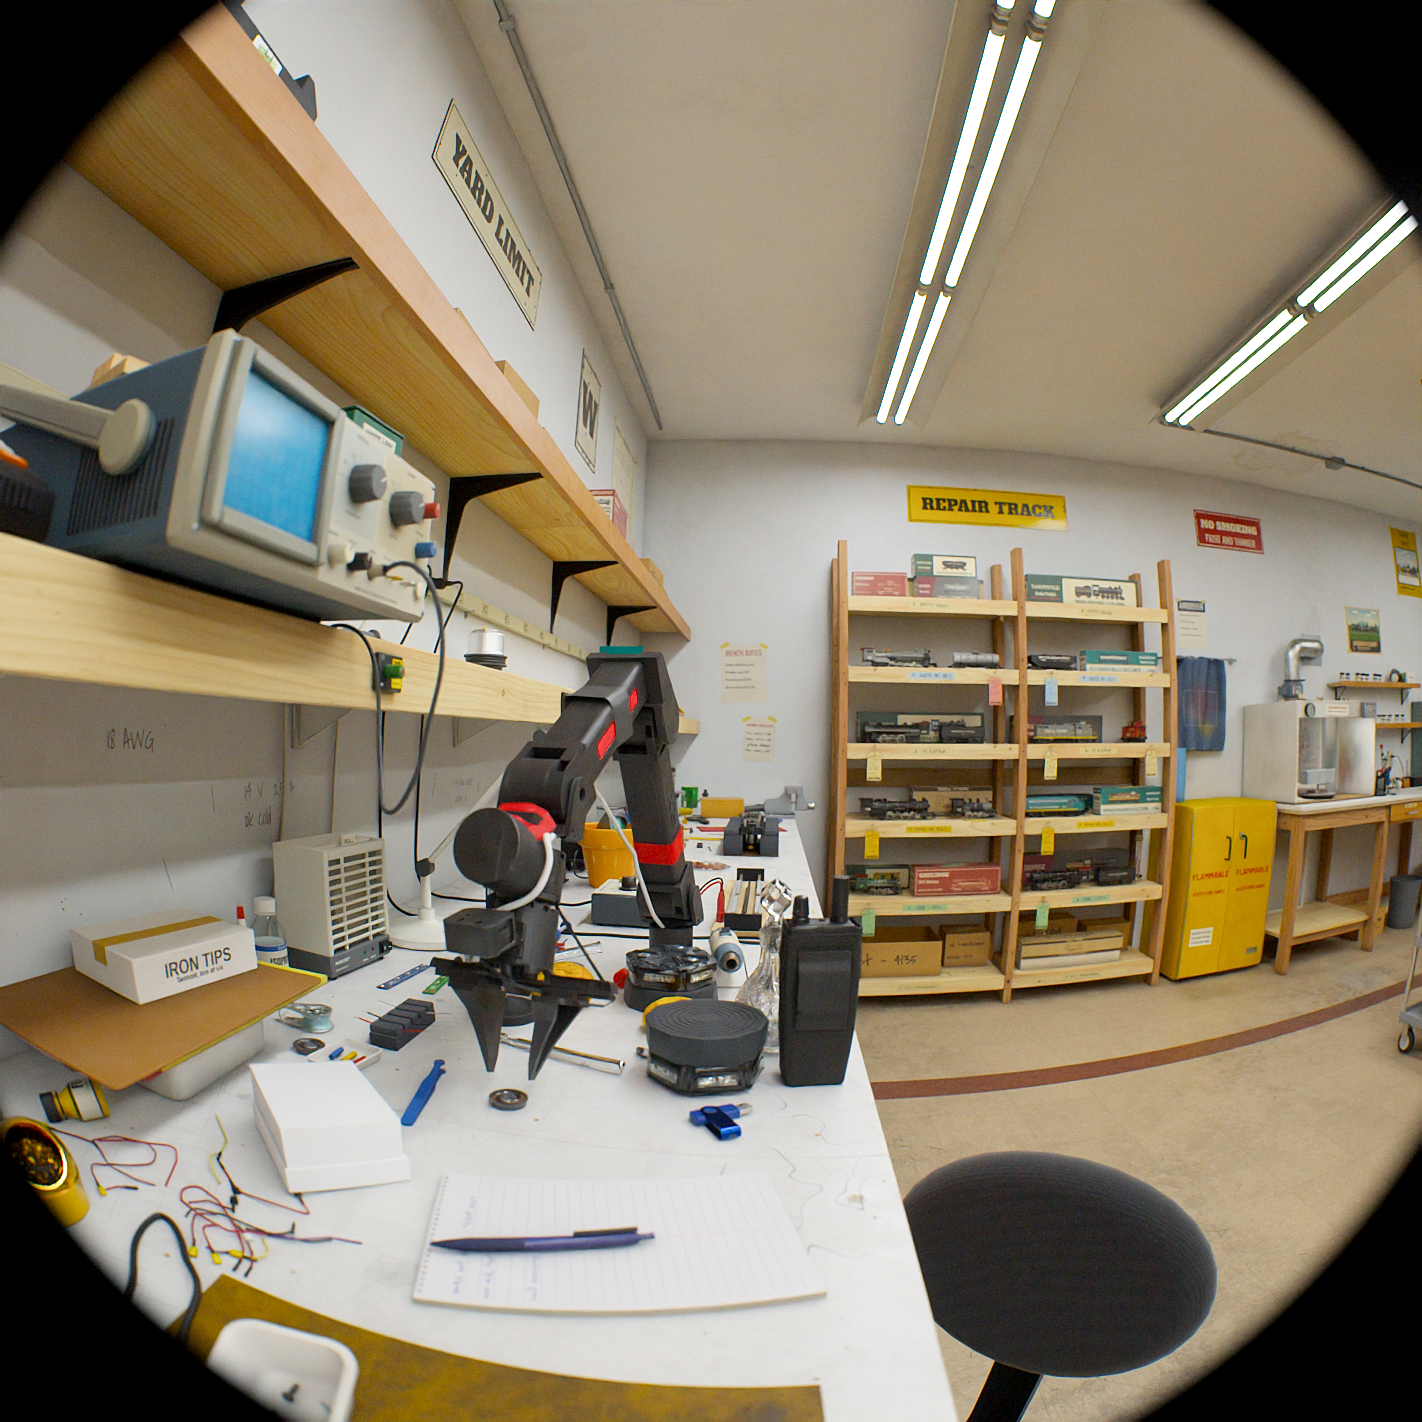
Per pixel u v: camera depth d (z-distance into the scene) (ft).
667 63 4.412
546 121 4.984
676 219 6.695
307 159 1.583
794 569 12.749
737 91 4.760
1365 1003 7.269
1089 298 7.330
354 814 3.774
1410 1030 5.361
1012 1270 1.553
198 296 2.141
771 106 4.937
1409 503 10.812
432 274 4.243
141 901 2.061
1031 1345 1.398
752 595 12.772
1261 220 4.880
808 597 12.704
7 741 1.458
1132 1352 1.153
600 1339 0.932
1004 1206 1.659
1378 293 5.069
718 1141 1.756
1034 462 12.558
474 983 1.983
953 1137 6.594
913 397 10.440
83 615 0.972
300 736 3.219
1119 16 3.061
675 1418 0.723
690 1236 1.275
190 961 1.725
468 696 2.930
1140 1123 6.114
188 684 1.298
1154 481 12.363
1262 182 4.319
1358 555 11.874
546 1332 0.934
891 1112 7.331
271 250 2.098
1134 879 10.983
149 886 2.119
